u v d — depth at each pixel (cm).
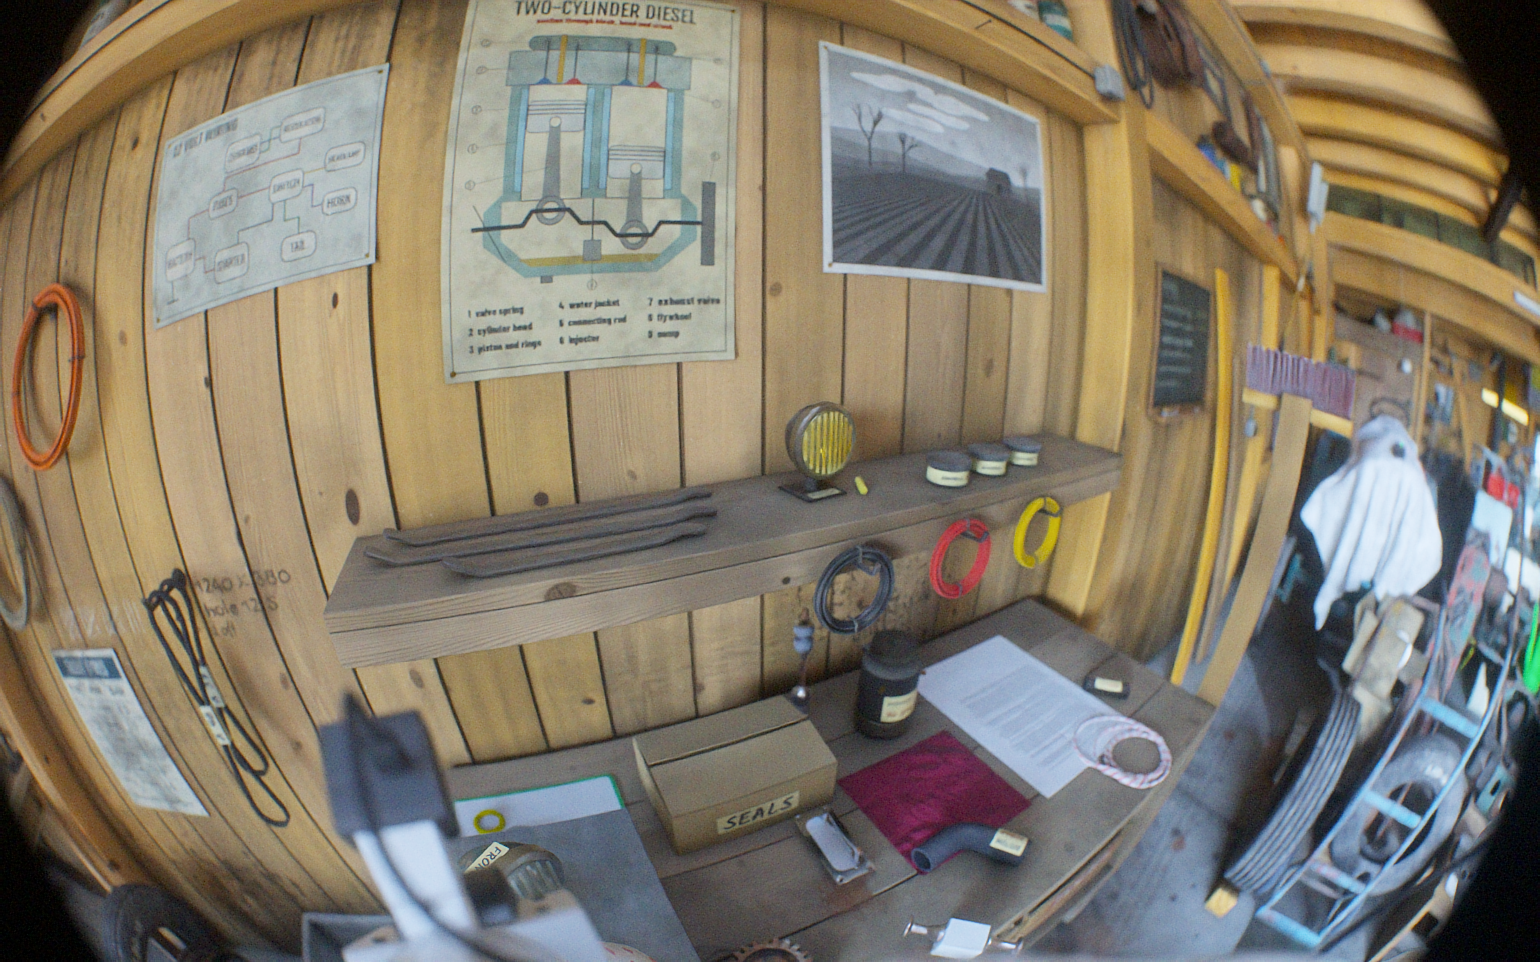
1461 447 232.4
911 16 67.4
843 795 80.4
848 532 74.2
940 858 62.8
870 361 95.6
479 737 82.5
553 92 60.0
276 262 49.3
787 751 76.6
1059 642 116.6
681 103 68.3
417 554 60.1
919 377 101.4
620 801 77.7
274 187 45.3
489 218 62.5
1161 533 181.9
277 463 57.1
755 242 80.3
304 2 32.2
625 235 71.5
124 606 42.8
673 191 72.4
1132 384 115.1
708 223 76.2
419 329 63.0
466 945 6.9
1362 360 313.5
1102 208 107.2
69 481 32.2
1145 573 183.8
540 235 66.3
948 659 114.6
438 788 13.1
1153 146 101.2
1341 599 152.6
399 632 51.2
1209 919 85.3
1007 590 134.8
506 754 85.7
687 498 82.1
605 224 69.8
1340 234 250.6
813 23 71.6
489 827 68.1
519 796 75.7
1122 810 66.8
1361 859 55.6
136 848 38.1
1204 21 121.6
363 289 57.5
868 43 76.8
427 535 65.5
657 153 69.5
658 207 72.3
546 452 76.0
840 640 111.8
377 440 64.0
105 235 27.8
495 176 60.9
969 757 85.9
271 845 64.1
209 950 35.2
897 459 100.9
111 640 40.7
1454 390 236.1
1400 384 264.2
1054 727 90.0
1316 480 250.5
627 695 93.4
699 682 99.1
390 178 54.4
